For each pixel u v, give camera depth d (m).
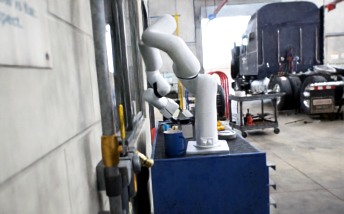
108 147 0.561
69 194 0.453
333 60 17.058
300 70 10.257
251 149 1.177
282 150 4.591
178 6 16.418
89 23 0.655
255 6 16.131
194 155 1.143
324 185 3.123
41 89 0.377
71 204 0.459
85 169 0.548
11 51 0.301
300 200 2.804
